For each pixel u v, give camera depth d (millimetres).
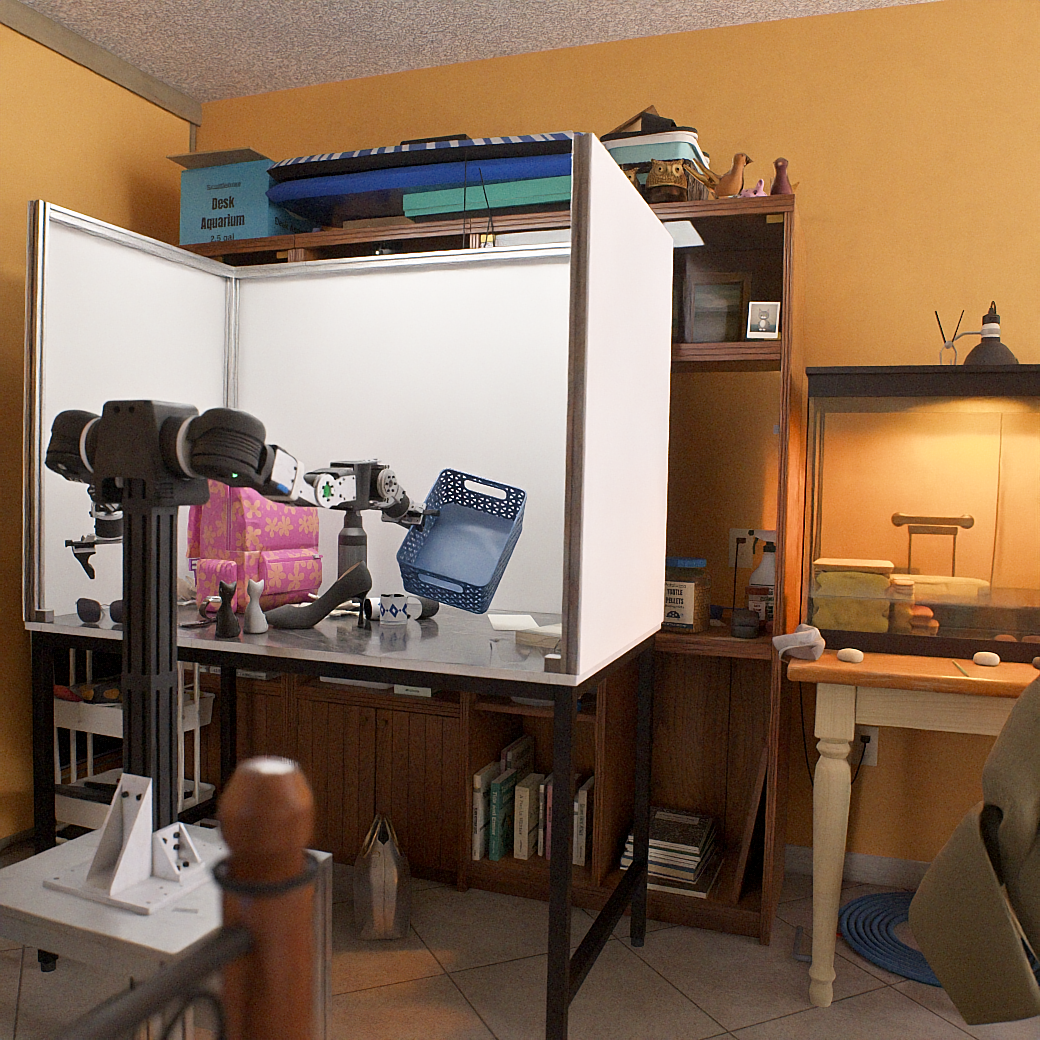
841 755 1997
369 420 2559
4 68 2653
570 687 1637
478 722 2650
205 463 1408
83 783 2818
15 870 1522
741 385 2790
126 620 1508
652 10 2695
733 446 2803
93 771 3086
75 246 2152
